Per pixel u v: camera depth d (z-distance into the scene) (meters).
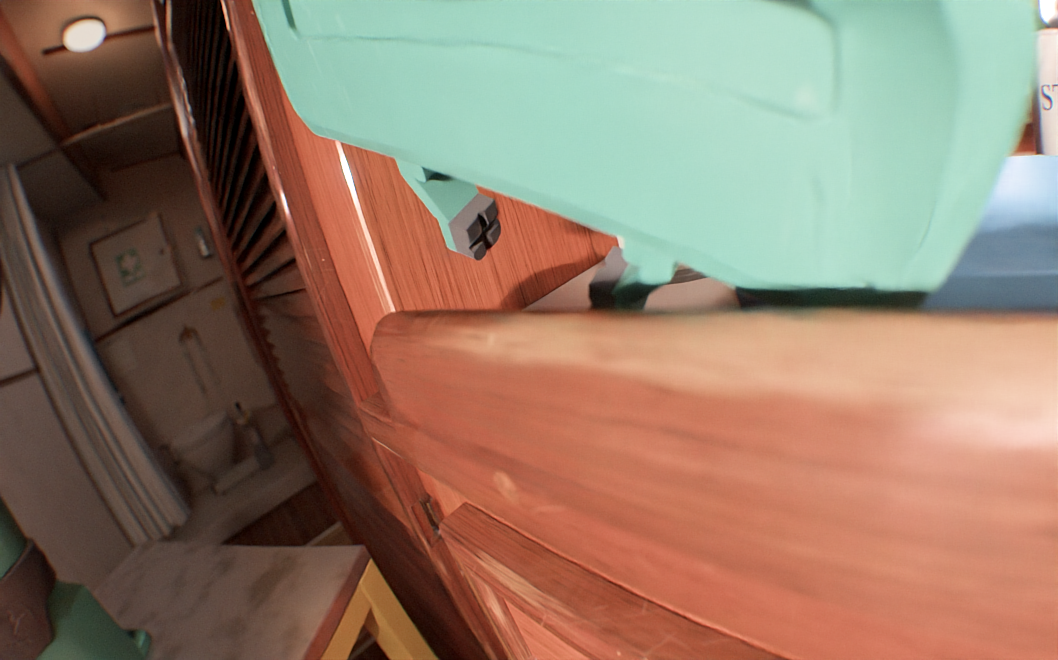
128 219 1.758
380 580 0.349
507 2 0.069
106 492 1.112
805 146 0.054
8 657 0.125
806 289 0.070
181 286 1.870
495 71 0.080
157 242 1.772
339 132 0.133
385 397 0.155
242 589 0.316
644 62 0.063
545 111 0.080
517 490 0.106
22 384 0.801
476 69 0.082
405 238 0.197
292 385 0.584
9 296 0.850
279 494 1.912
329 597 0.290
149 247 1.744
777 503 0.052
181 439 1.713
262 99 0.225
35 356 0.932
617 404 0.067
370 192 0.184
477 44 0.078
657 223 0.083
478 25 0.076
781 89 0.053
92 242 1.528
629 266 0.127
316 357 0.363
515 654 0.195
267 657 0.241
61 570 0.640
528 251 0.251
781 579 0.055
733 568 0.062
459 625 0.424
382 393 0.156
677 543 0.070
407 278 0.199
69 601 0.196
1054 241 0.097
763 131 0.057
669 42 0.058
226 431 1.834
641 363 0.063
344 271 0.256
